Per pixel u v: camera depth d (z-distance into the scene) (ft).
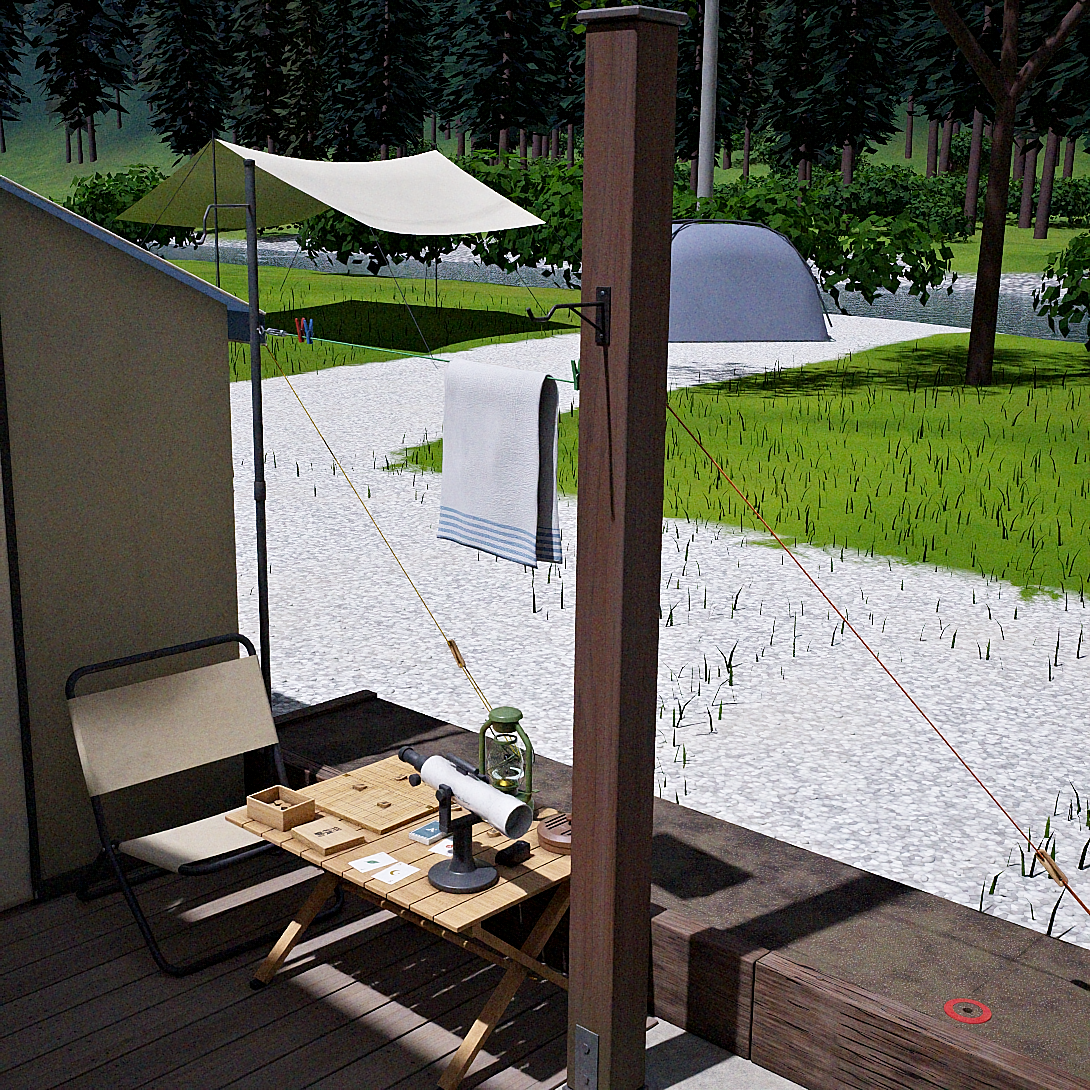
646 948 9.783
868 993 9.835
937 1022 9.499
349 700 15.405
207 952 11.752
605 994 9.618
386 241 106.448
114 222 132.916
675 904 11.216
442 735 14.624
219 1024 10.743
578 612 9.226
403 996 11.148
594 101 8.483
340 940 11.969
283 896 12.700
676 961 10.734
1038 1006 9.858
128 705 12.053
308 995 11.146
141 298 12.273
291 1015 10.869
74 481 12.107
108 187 146.988
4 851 12.124
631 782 9.347
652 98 8.393
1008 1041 9.434
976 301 49.929
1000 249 49.304
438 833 10.617
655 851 12.093
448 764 9.953
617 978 9.595
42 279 11.600
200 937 11.985
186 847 11.509
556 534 9.743
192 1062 10.268
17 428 11.655
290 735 14.559
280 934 11.961
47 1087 9.963
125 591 12.636
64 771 12.488
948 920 11.014
